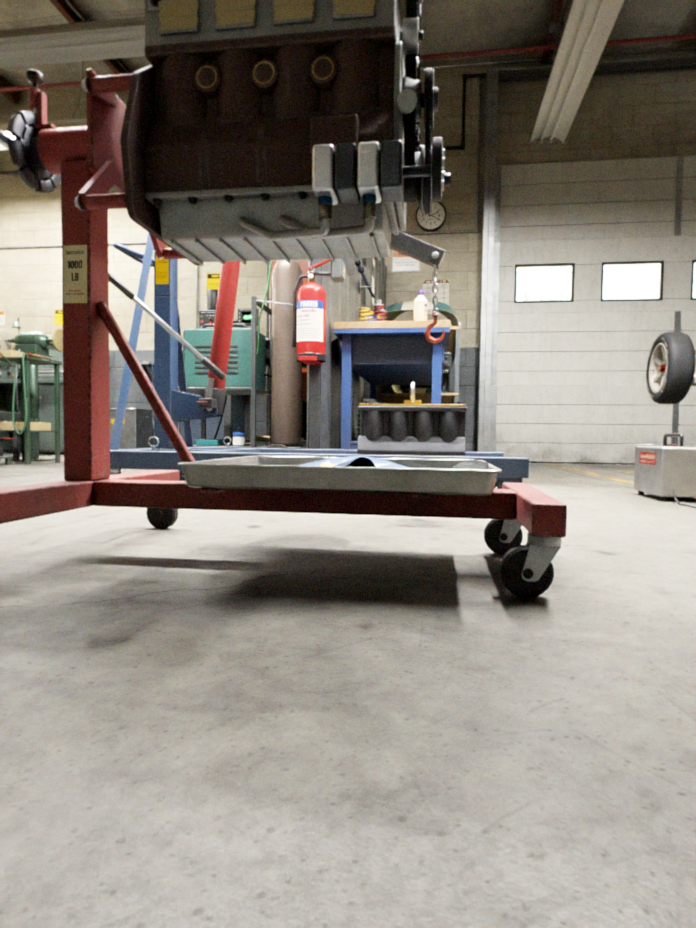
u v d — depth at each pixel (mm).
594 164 6089
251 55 1021
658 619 815
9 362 4381
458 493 900
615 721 517
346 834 366
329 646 693
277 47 1011
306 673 613
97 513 1814
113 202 1007
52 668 617
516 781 425
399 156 892
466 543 1385
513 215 6227
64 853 346
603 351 6073
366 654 669
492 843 359
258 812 386
